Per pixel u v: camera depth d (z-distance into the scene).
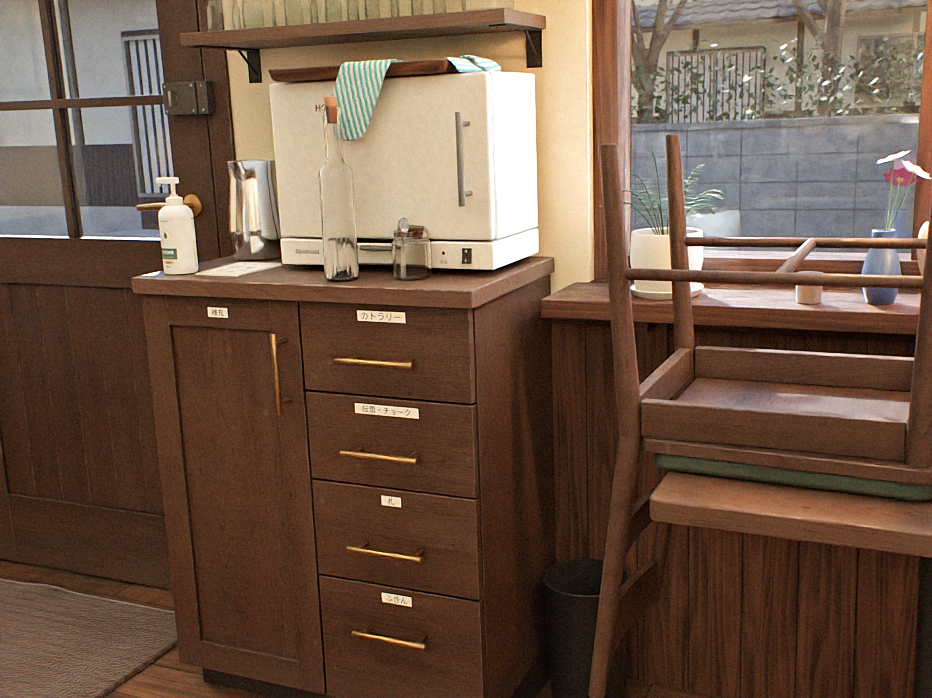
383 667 1.989
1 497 2.916
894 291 1.728
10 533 2.932
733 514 1.286
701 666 2.154
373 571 1.951
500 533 1.938
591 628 2.018
